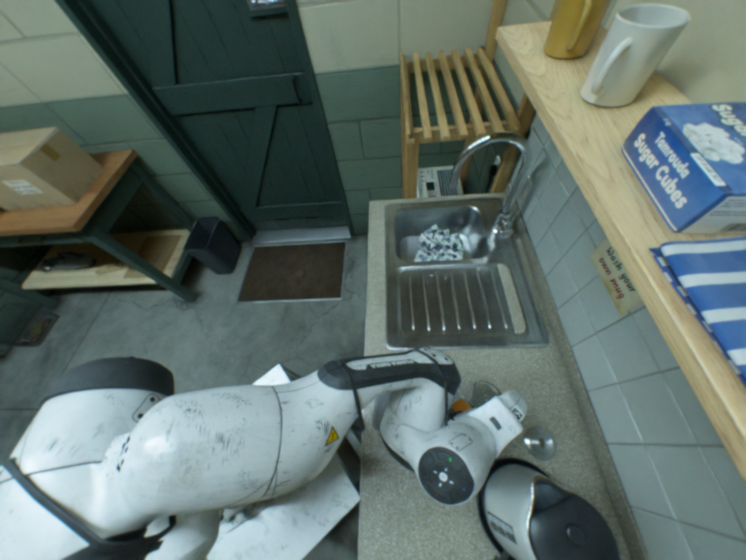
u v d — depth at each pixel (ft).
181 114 4.812
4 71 4.000
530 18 2.731
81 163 4.432
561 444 2.025
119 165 4.801
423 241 3.667
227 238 6.684
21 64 3.923
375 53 3.795
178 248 6.428
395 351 2.501
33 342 6.316
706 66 1.226
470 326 2.574
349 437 4.355
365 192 5.948
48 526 0.641
